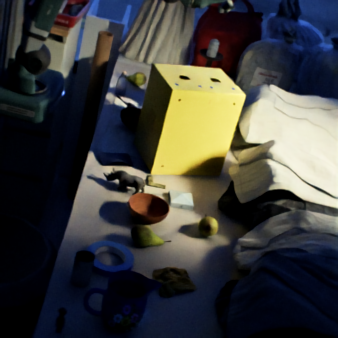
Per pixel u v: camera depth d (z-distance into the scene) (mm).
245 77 2972
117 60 2994
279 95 2550
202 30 3062
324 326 1393
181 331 1551
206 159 2179
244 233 1971
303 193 1924
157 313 1584
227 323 1417
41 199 3054
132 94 2639
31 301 2443
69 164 3514
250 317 1403
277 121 2392
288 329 1427
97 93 3105
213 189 2150
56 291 1565
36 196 2966
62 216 3250
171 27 2978
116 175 1998
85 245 1741
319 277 1493
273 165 1990
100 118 2391
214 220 1889
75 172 3316
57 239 3086
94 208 1896
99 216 1868
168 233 1878
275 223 1826
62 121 3228
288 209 1871
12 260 2496
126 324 1457
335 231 1723
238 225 2001
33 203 2985
